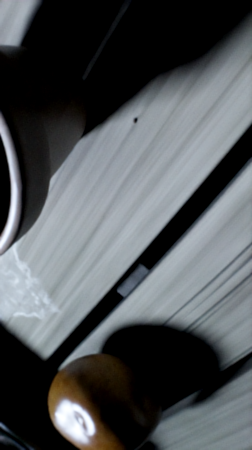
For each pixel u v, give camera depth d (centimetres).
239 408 31.5
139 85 23.7
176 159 24.8
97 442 29.3
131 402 29.7
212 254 26.5
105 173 27.3
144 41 22.4
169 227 36.3
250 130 74.6
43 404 42.8
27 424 39.8
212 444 35.2
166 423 36.3
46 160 18.3
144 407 31.3
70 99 22.3
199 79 22.1
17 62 19.3
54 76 21.4
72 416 30.1
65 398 30.3
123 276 33.6
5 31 25.8
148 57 22.7
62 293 34.1
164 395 34.5
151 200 26.7
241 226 24.8
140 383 32.6
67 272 32.7
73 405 29.7
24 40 25.5
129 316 31.9
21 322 38.5
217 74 21.5
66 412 30.4
